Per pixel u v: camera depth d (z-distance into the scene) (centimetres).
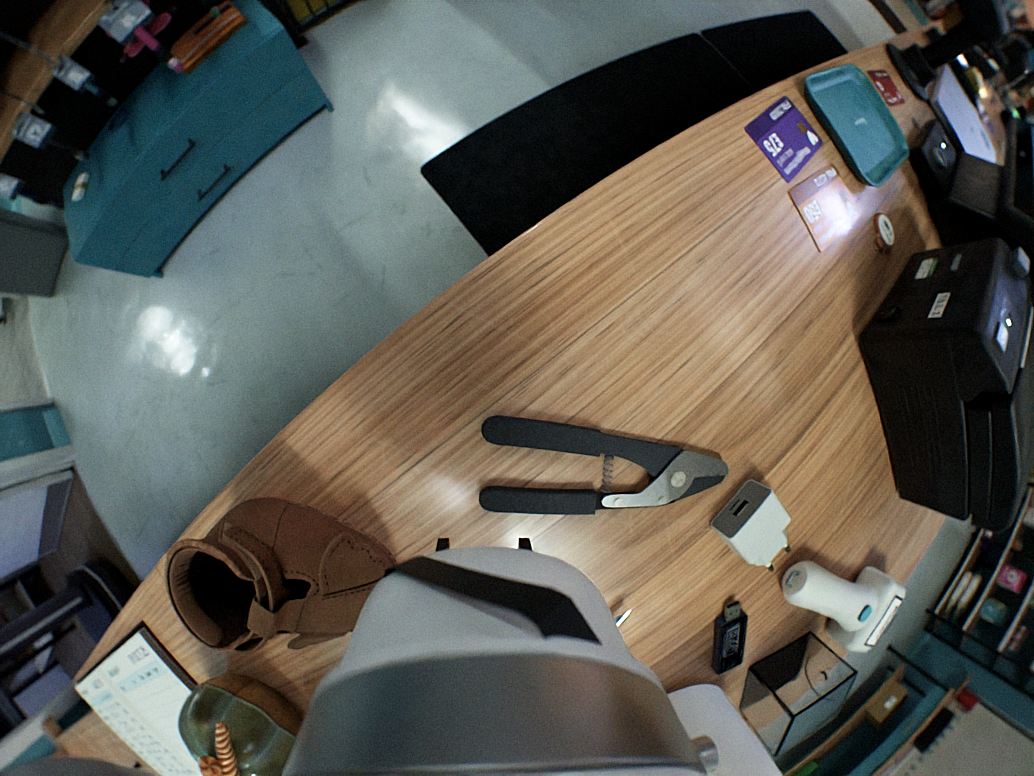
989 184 14.3
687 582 22.0
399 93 105.8
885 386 20.2
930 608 150.6
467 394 20.3
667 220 20.3
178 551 12.1
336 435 20.0
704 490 21.6
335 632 17.5
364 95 104.9
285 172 105.2
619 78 108.9
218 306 106.8
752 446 21.6
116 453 106.1
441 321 19.9
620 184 20.0
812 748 151.2
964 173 17.1
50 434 90.6
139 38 26.9
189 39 50.4
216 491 110.7
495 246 110.8
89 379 102.7
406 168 108.2
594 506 20.2
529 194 110.3
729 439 21.5
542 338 20.3
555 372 20.5
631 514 21.3
